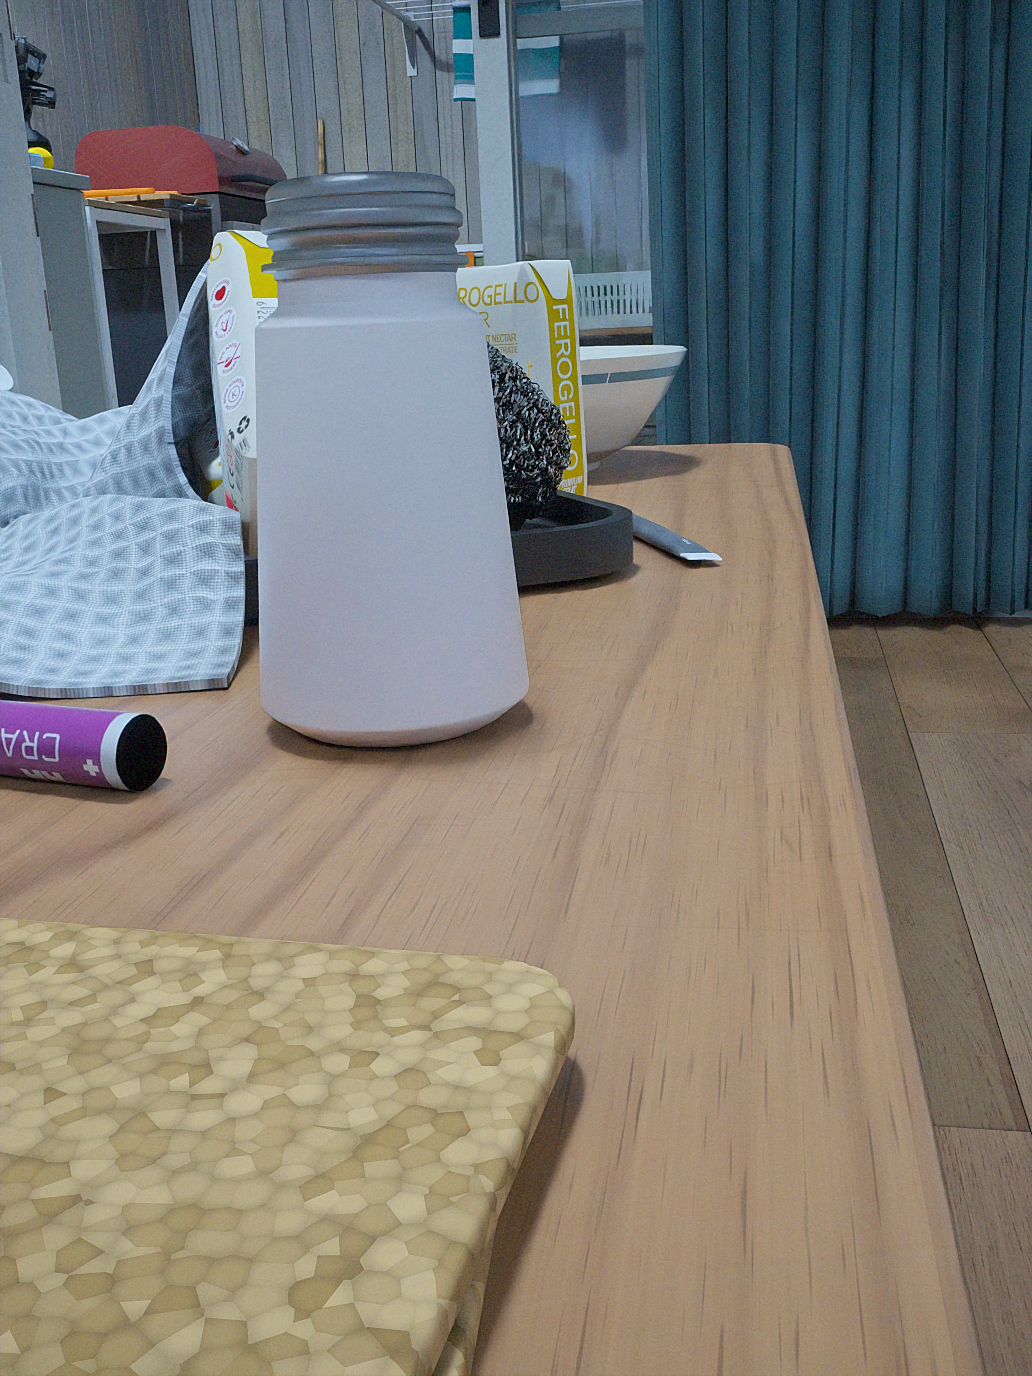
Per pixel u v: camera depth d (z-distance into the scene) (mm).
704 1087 151
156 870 219
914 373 2083
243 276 399
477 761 264
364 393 252
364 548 258
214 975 161
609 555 426
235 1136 129
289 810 243
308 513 260
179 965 164
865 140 1998
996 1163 841
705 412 2115
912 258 2030
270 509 267
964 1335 114
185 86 5460
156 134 4090
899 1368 110
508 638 277
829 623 2248
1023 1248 766
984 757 1570
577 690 310
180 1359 101
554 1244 127
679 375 2128
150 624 351
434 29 5331
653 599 402
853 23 1928
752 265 2049
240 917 200
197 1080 138
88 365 2951
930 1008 1027
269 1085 137
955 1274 121
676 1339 114
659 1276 122
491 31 2156
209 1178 122
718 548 479
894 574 2147
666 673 321
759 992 171
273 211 258
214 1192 120
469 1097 133
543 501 456
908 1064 154
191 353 443
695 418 2148
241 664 348
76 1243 115
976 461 2058
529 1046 142
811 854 213
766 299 2082
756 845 217
